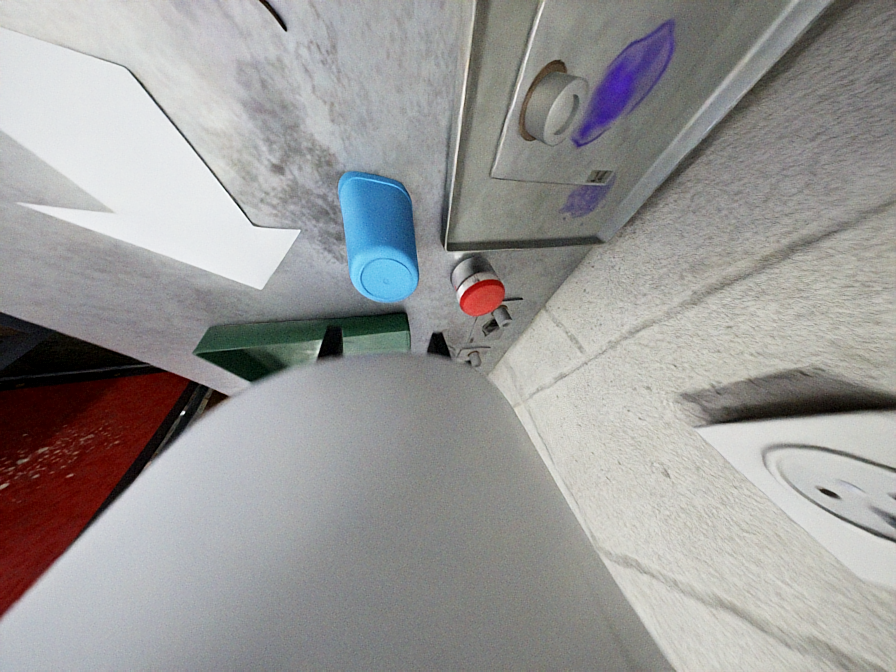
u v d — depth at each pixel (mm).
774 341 202
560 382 402
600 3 143
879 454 165
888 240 172
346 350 365
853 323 180
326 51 135
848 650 213
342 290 261
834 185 183
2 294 213
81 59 132
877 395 178
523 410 528
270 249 206
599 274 315
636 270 275
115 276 211
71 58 132
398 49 139
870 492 169
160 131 148
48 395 1082
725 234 218
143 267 207
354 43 135
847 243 180
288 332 273
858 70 182
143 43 130
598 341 325
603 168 210
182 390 1125
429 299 308
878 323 175
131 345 273
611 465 336
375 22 132
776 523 221
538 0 139
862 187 177
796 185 193
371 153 167
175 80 137
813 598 218
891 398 176
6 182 164
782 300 198
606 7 145
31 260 196
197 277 219
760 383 210
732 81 193
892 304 172
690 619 294
